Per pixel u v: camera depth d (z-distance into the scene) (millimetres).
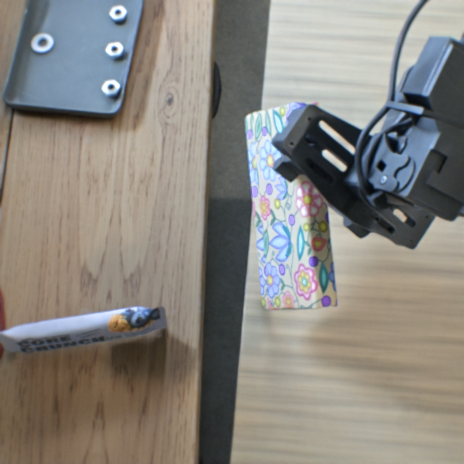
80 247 986
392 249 1005
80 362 936
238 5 2187
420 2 713
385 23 1124
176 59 1079
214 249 1940
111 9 1106
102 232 993
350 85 1089
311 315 977
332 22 1126
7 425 912
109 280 971
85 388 925
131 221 997
